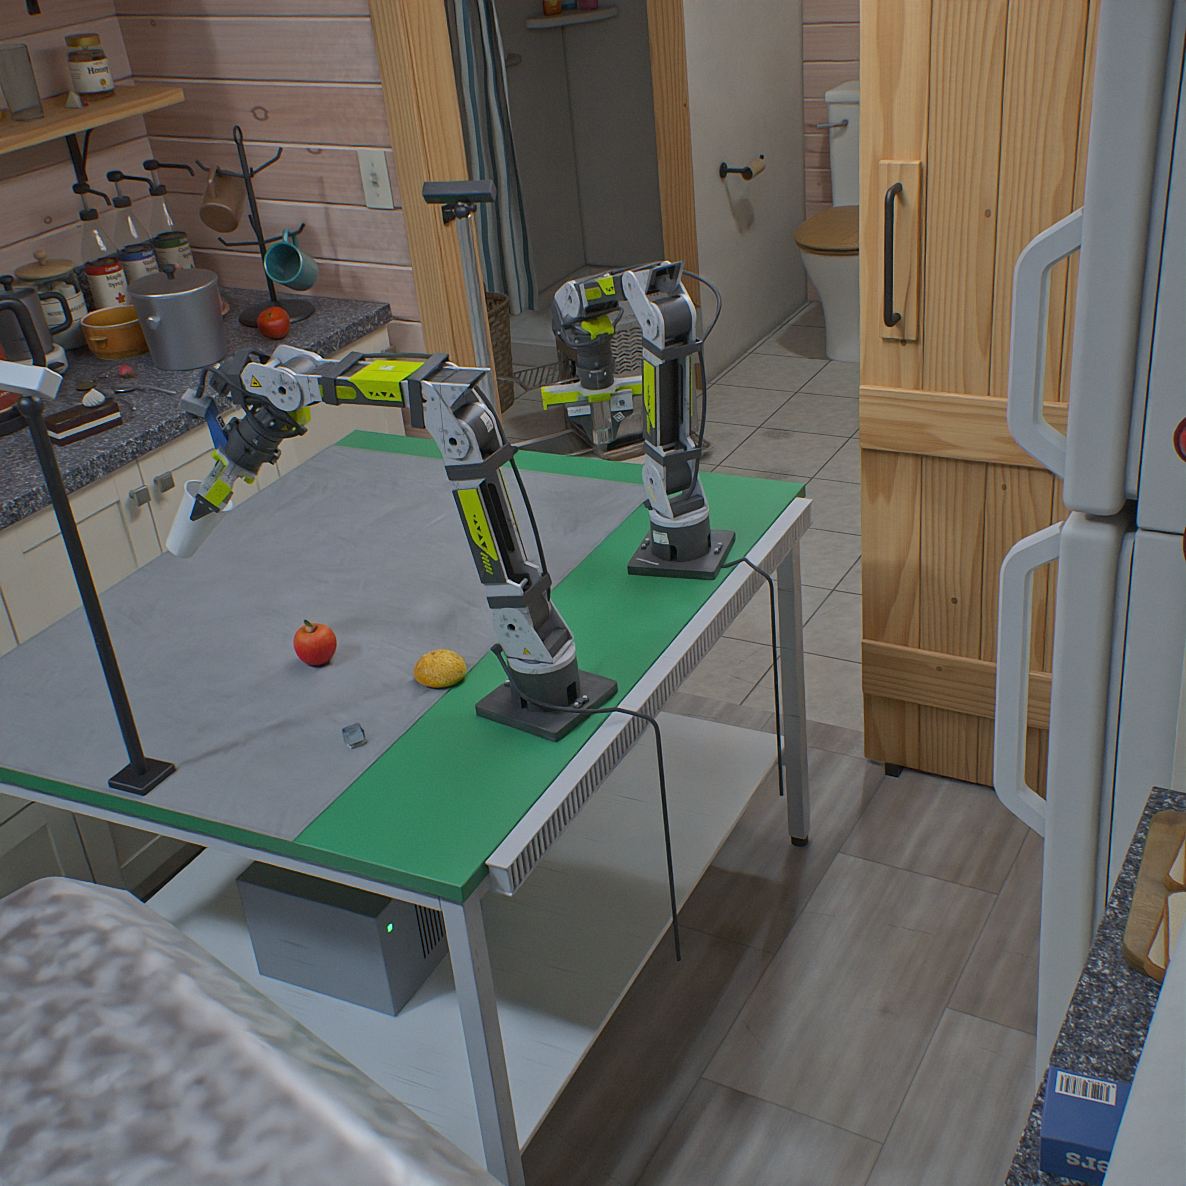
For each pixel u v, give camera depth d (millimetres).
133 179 3136
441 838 1804
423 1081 2181
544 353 5388
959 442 2678
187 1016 1271
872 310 2661
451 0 4933
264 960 2387
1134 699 1532
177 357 2905
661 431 2311
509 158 5155
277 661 2214
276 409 1975
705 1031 2522
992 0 2341
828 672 3456
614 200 5985
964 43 2387
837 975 2607
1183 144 1277
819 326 5526
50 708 2159
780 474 4432
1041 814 1699
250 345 3023
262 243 3104
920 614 2903
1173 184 1295
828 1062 2441
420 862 1768
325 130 3130
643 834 2625
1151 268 1344
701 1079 2434
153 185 3124
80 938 1374
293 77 3109
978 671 2878
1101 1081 1156
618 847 2600
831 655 3519
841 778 3097
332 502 2697
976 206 2491
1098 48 1280
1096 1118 1127
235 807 1901
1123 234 1331
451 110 3077
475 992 1818
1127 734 1555
